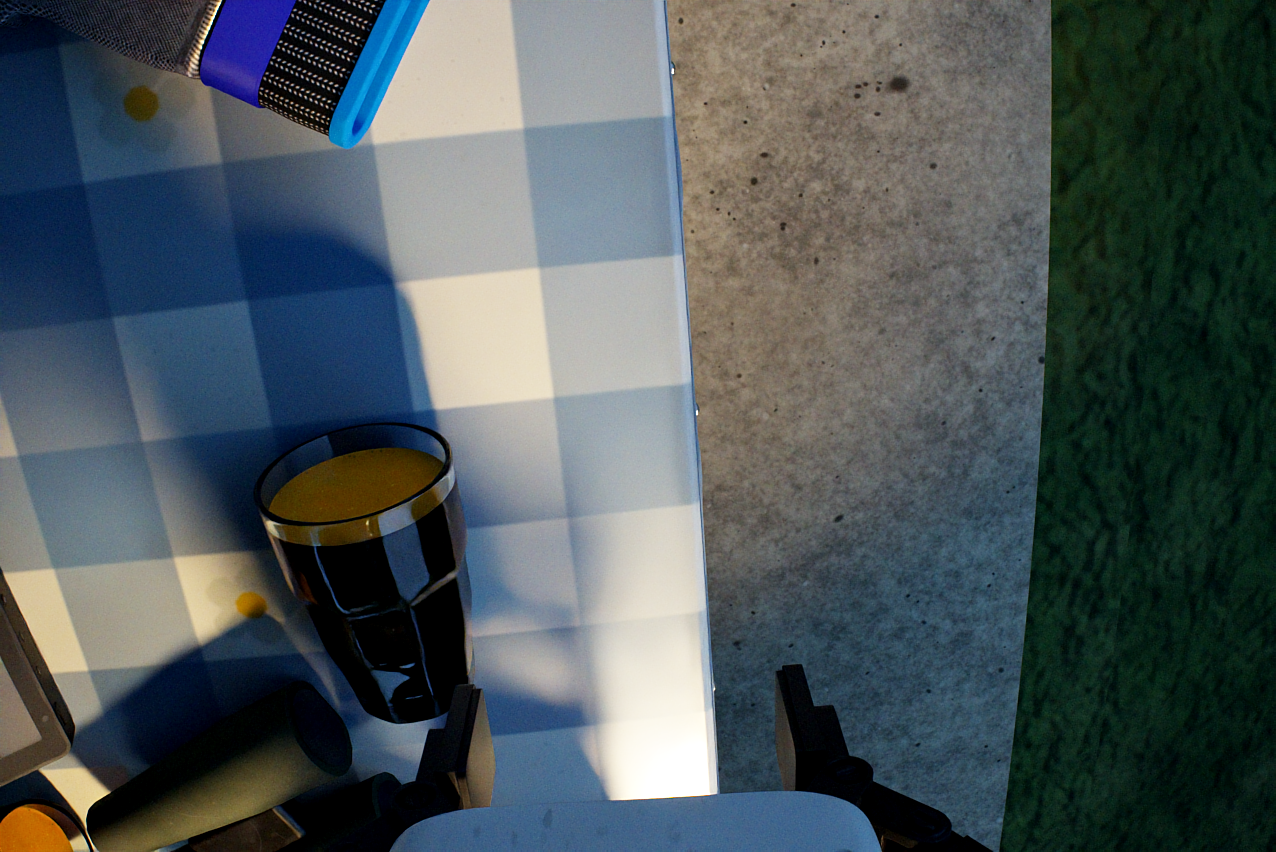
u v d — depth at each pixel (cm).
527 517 47.4
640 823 20.3
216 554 46.5
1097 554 140.2
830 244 120.7
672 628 50.2
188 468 44.9
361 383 44.3
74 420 43.5
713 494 130.6
